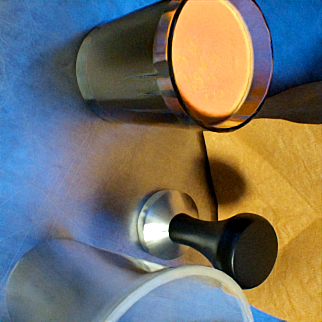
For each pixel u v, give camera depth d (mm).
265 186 299
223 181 319
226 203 327
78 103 253
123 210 281
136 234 290
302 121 255
